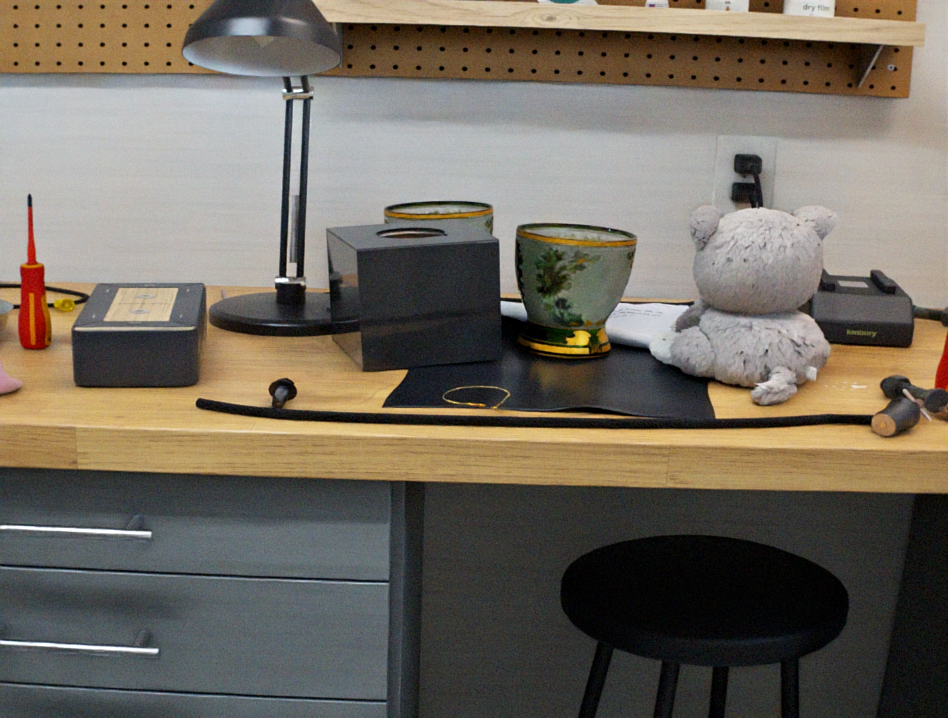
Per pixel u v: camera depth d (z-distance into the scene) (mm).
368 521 1207
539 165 1705
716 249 1299
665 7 1564
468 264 1345
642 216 1724
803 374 1329
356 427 1176
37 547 1218
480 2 1517
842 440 1178
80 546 1217
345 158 1704
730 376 1323
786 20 1520
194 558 1219
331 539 1213
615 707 1936
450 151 1700
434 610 1890
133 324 1261
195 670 1254
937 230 1726
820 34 1525
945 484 1168
